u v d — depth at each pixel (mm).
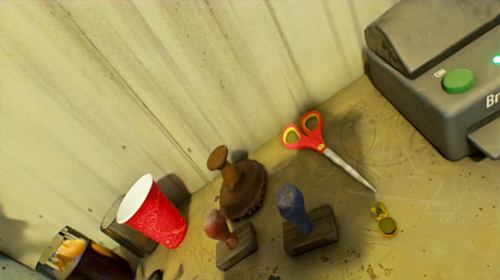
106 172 467
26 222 519
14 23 331
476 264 183
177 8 335
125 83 384
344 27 363
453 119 205
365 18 358
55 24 335
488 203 200
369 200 264
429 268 199
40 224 525
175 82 387
